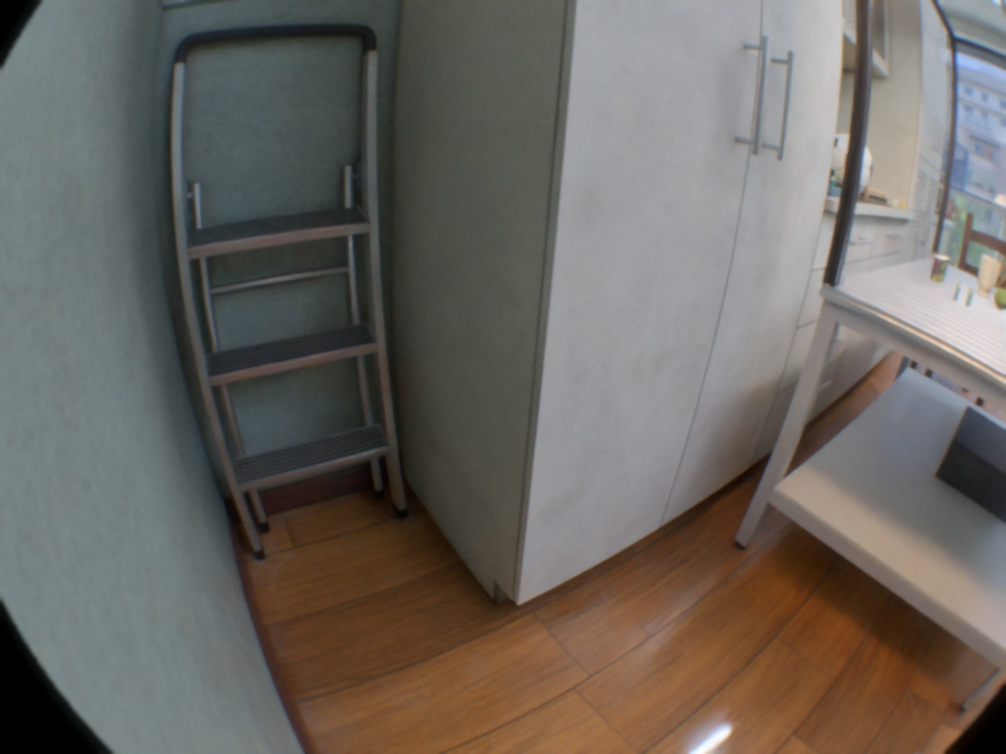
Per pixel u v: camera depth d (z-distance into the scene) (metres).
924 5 1.209
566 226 0.578
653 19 0.525
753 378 1.062
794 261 0.979
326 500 1.181
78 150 0.254
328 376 1.077
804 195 0.908
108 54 0.290
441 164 0.783
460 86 0.691
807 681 0.725
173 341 0.795
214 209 0.793
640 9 0.508
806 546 1.107
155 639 0.227
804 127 0.821
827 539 0.888
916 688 0.599
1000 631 0.453
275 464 0.937
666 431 0.907
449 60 0.705
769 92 0.715
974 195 3.862
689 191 0.683
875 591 0.923
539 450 0.709
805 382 0.917
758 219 0.825
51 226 0.206
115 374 0.353
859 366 1.758
